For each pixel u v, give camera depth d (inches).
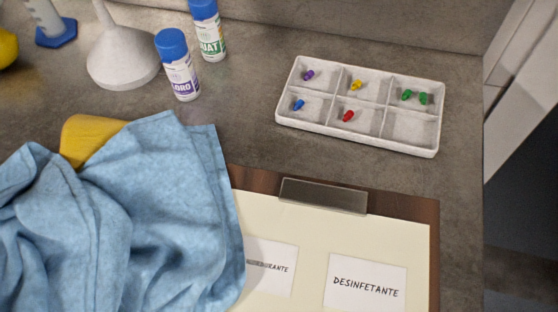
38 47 21.84
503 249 49.52
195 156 16.29
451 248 14.76
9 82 20.54
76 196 14.53
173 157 16.02
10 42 20.03
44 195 14.51
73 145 17.25
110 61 19.11
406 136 17.33
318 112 18.28
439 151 16.98
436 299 13.74
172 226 14.75
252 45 21.01
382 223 15.28
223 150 17.60
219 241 14.28
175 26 22.14
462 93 18.57
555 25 17.89
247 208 15.92
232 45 21.09
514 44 19.56
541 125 58.90
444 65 19.55
